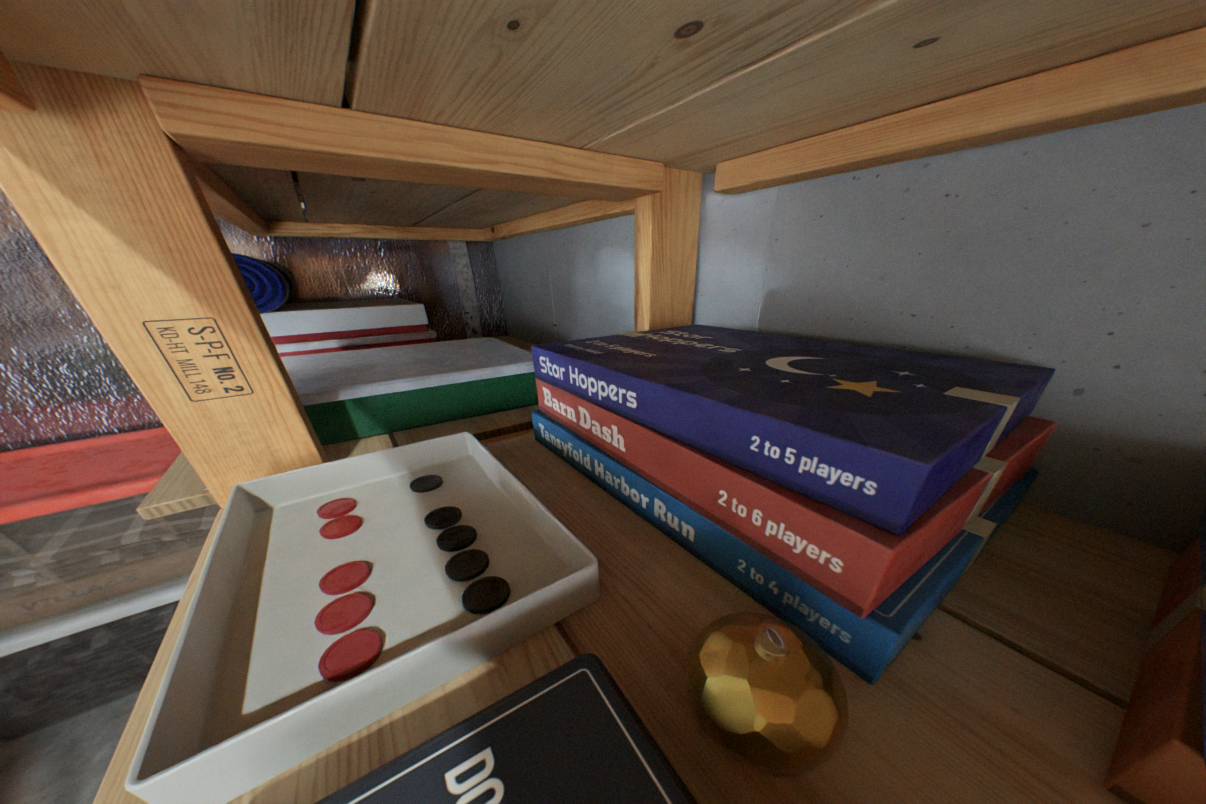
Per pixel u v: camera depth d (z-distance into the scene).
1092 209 0.278
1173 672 0.171
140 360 0.301
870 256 0.397
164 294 0.295
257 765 0.161
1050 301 0.307
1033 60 0.241
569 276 0.892
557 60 0.232
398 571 0.280
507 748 0.148
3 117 0.231
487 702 0.197
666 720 0.188
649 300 0.554
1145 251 0.265
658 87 0.268
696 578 0.274
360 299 1.072
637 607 0.251
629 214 0.654
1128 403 0.291
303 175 0.490
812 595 0.213
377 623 0.239
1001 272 0.324
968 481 0.218
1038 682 0.202
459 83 0.258
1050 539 0.307
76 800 0.673
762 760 0.147
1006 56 0.235
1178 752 0.140
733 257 0.528
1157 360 0.275
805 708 0.148
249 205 0.693
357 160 0.319
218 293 0.310
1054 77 0.249
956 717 0.187
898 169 0.358
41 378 0.819
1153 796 0.149
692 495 0.272
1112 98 0.234
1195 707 0.150
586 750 0.147
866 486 0.178
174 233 0.285
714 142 0.387
